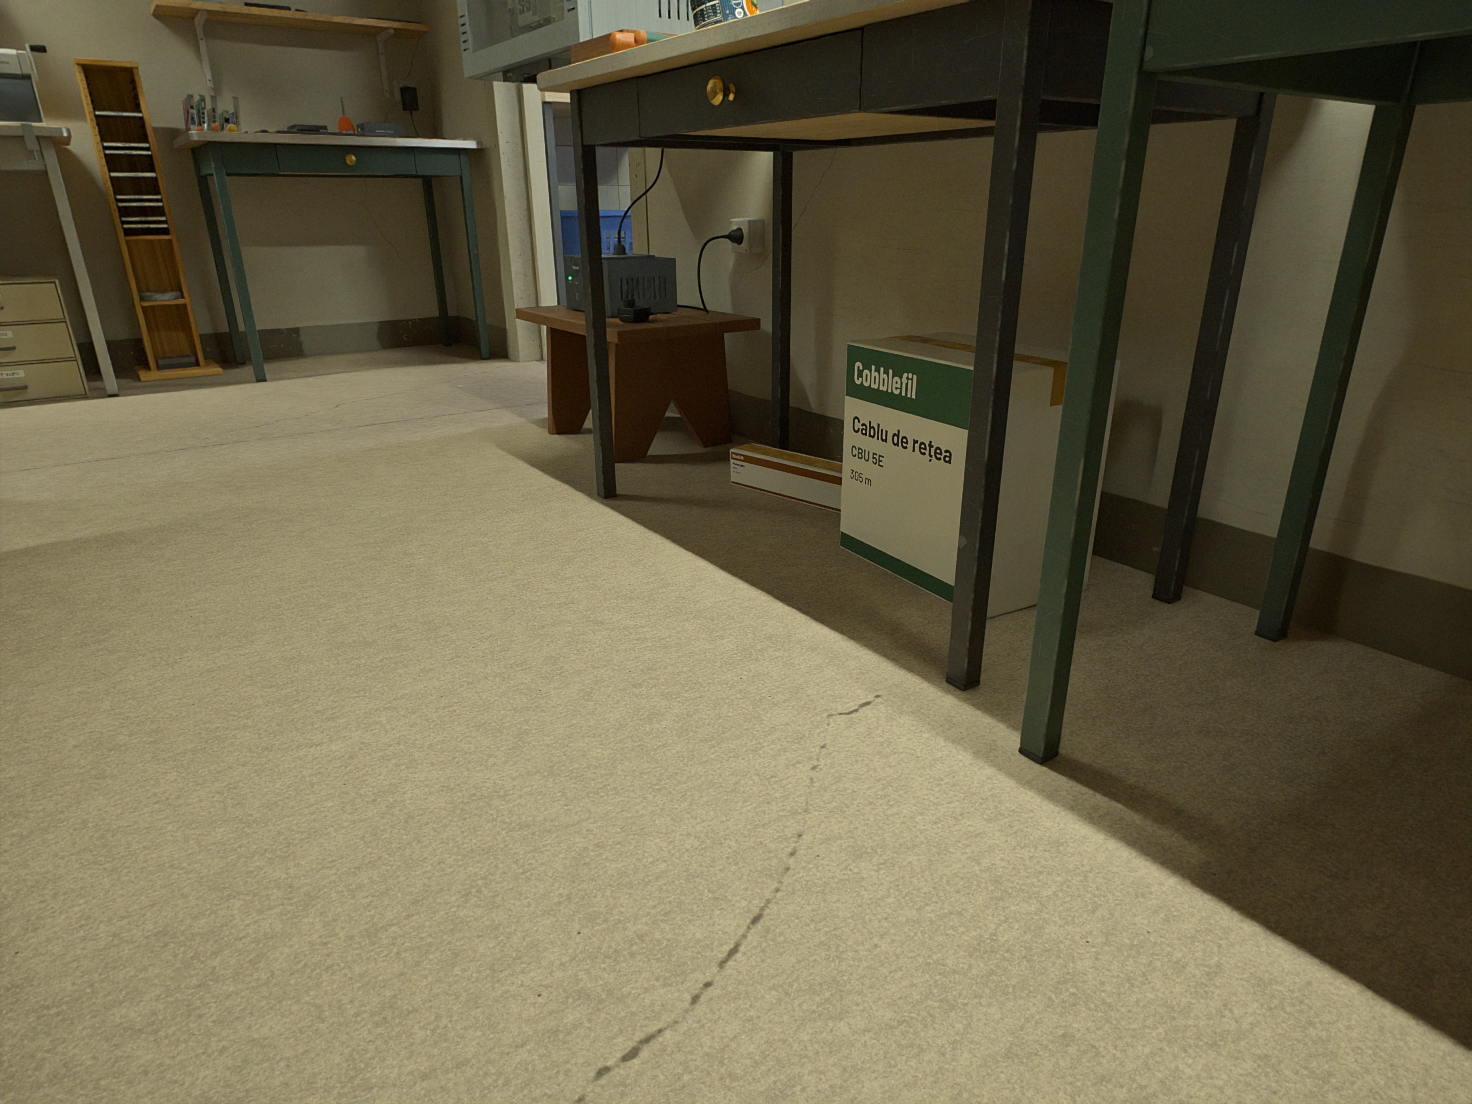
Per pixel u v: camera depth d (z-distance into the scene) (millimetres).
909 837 828
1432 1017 643
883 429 1361
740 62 1159
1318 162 1102
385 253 3543
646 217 2385
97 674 1124
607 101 1447
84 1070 609
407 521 1661
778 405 1959
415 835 834
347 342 3561
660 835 832
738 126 1211
